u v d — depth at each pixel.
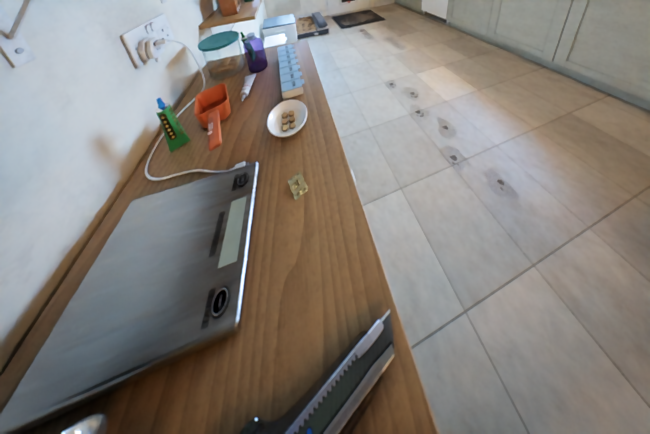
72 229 0.255
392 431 0.139
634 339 0.527
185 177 0.317
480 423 0.454
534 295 0.604
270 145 0.356
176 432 0.145
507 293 0.612
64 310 0.194
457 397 0.481
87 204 0.276
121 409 0.155
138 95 0.393
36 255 0.220
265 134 0.378
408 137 1.126
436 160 0.996
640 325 0.544
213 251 0.222
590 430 0.437
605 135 1.031
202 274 0.207
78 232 0.260
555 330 0.549
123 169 0.336
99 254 0.230
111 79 0.342
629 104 1.187
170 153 0.360
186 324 0.179
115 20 0.369
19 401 0.154
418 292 0.630
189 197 0.276
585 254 0.669
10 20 0.228
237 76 0.572
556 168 0.913
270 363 0.166
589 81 1.349
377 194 0.885
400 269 0.677
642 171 0.870
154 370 0.164
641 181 0.838
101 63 0.329
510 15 1.715
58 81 0.266
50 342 0.177
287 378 0.160
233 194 0.274
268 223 0.253
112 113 0.333
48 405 0.151
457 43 2.046
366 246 0.225
